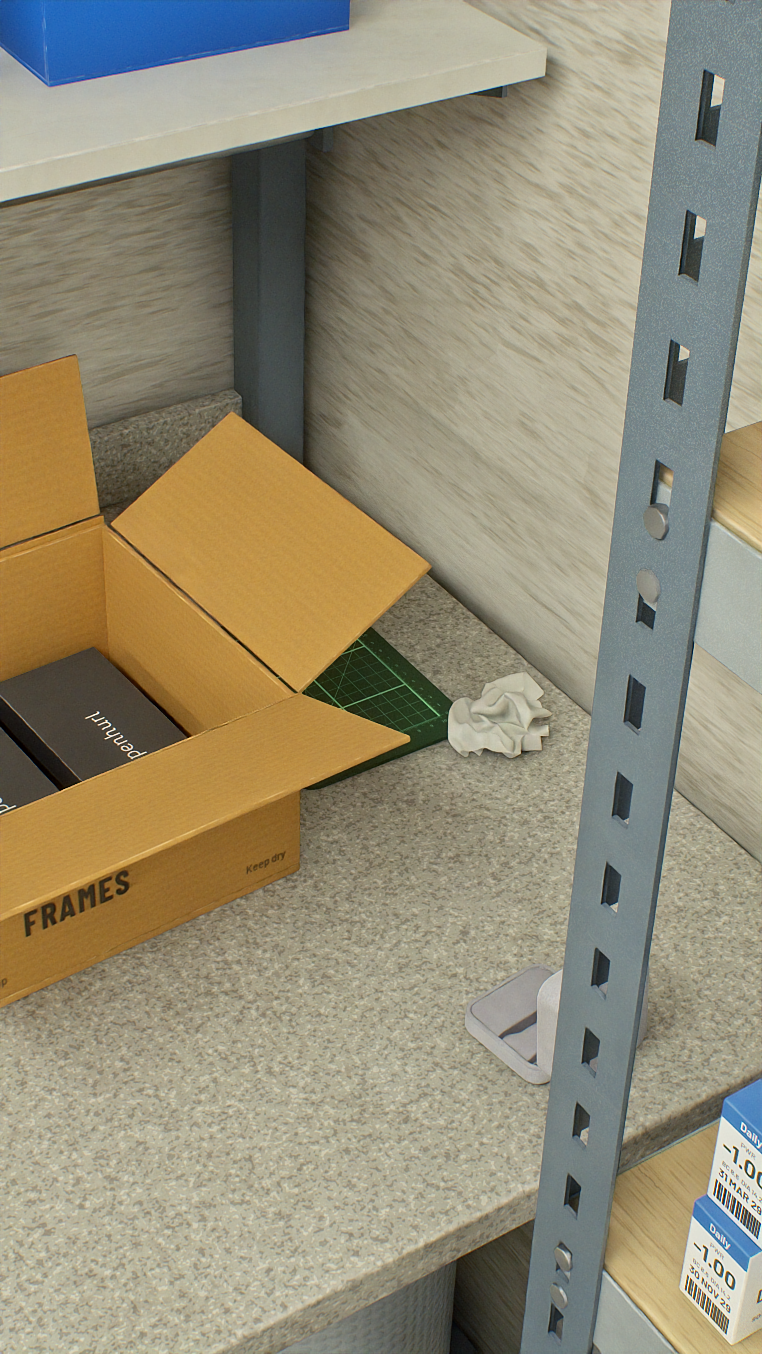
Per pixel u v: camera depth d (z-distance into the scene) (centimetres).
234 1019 121.6
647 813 67.9
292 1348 143.1
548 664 151.6
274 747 116.5
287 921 128.0
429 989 123.9
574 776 139.4
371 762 139.5
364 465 165.0
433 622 152.4
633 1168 84.4
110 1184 112.1
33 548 135.1
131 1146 114.1
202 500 135.3
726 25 53.7
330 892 130.1
